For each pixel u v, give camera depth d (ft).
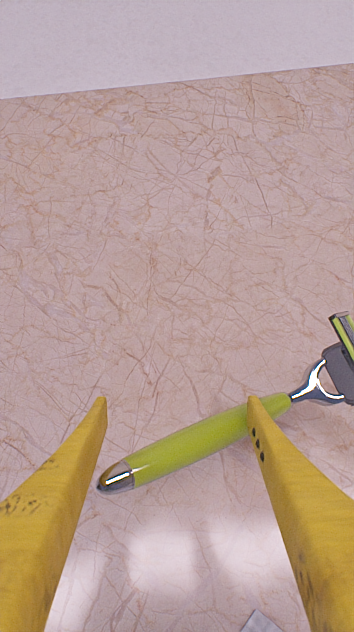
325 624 0.271
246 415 0.586
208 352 1.001
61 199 1.160
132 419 0.928
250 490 0.881
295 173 1.242
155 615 0.785
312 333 1.034
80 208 1.151
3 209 1.137
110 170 1.211
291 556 0.351
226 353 1.002
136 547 0.828
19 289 1.043
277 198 1.200
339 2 1.601
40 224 1.124
